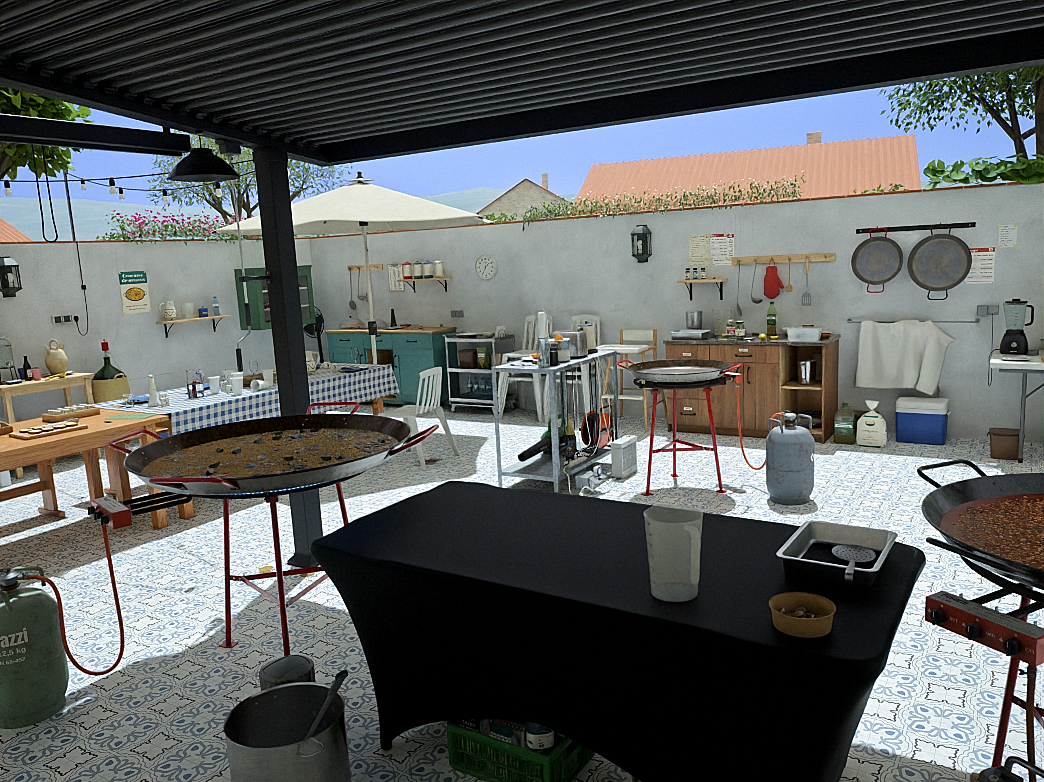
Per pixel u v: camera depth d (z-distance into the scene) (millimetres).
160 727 3023
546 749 2512
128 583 4449
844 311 6941
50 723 3089
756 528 2659
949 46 2891
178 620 3943
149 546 5034
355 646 3580
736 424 7015
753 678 1932
